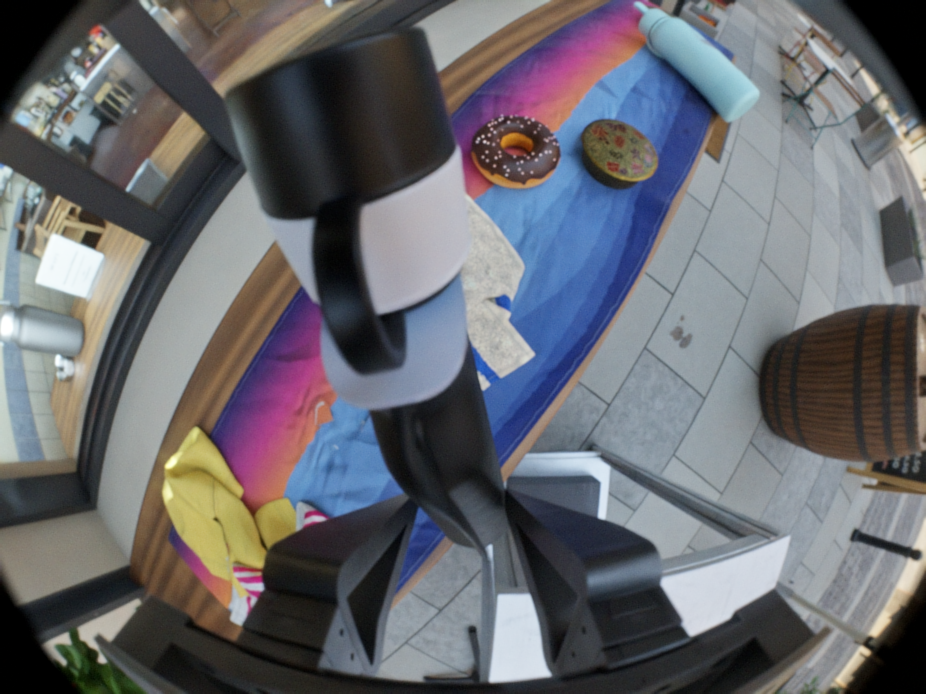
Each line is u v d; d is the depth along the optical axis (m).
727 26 1.597
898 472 0.591
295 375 0.343
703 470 1.206
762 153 1.379
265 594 0.051
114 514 0.338
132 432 0.352
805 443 0.887
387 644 1.188
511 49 0.389
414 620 1.202
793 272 1.277
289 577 0.054
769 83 1.468
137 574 0.321
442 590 1.218
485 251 0.339
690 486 1.202
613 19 0.396
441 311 0.058
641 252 0.336
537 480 1.065
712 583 0.288
